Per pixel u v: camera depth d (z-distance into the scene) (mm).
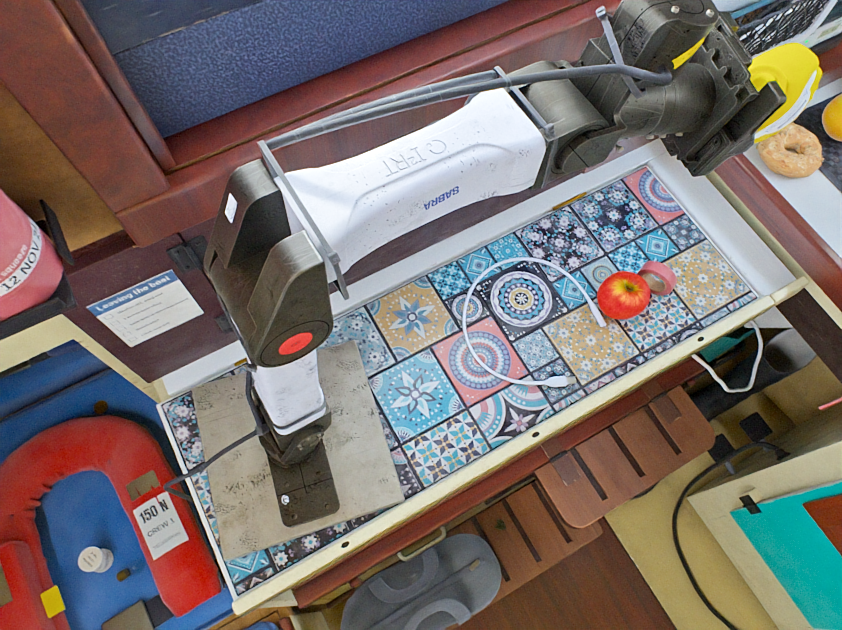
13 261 454
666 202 980
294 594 1012
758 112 523
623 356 874
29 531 1056
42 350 696
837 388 1651
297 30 560
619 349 878
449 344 877
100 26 469
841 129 946
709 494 1503
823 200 943
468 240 946
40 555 1048
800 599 1318
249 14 523
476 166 436
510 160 444
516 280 920
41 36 398
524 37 647
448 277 920
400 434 824
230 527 761
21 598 966
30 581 994
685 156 569
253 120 595
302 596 1010
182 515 1063
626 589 1528
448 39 642
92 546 1090
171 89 545
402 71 623
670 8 436
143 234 589
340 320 890
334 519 767
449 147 434
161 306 710
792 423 1704
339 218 403
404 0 594
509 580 1285
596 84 480
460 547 1139
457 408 840
